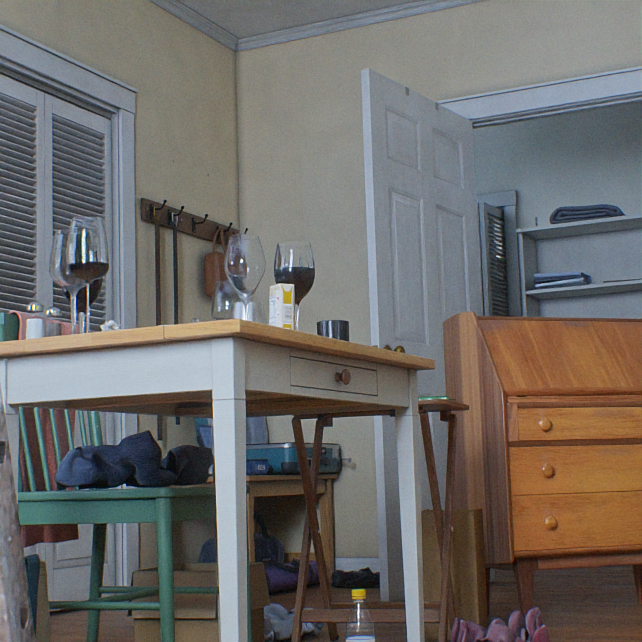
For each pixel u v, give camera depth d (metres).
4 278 4.440
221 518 2.123
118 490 2.710
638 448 3.932
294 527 5.703
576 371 3.945
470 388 3.990
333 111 5.843
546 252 7.057
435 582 3.528
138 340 2.193
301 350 2.401
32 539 3.025
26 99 4.643
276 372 2.299
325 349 2.427
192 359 2.187
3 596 1.739
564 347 4.008
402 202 4.884
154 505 2.689
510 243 7.169
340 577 5.305
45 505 2.794
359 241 5.710
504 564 3.858
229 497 2.120
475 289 5.366
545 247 7.063
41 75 4.697
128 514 2.711
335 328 2.950
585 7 5.349
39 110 4.708
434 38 5.651
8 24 4.546
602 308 6.881
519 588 3.771
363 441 5.595
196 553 5.397
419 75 5.664
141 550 5.022
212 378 2.158
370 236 4.676
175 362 2.202
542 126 7.178
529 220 7.153
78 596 4.668
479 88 5.527
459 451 4.061
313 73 5.913
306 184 5.866
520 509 3.767
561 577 5.460
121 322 5.020
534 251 7.046
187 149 5.623
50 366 2.324
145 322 5.193
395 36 5.740
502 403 3.780
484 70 5.526
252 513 4.901
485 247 6.940
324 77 5.884
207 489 2.816
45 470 2.952
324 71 5.887
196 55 5.770
